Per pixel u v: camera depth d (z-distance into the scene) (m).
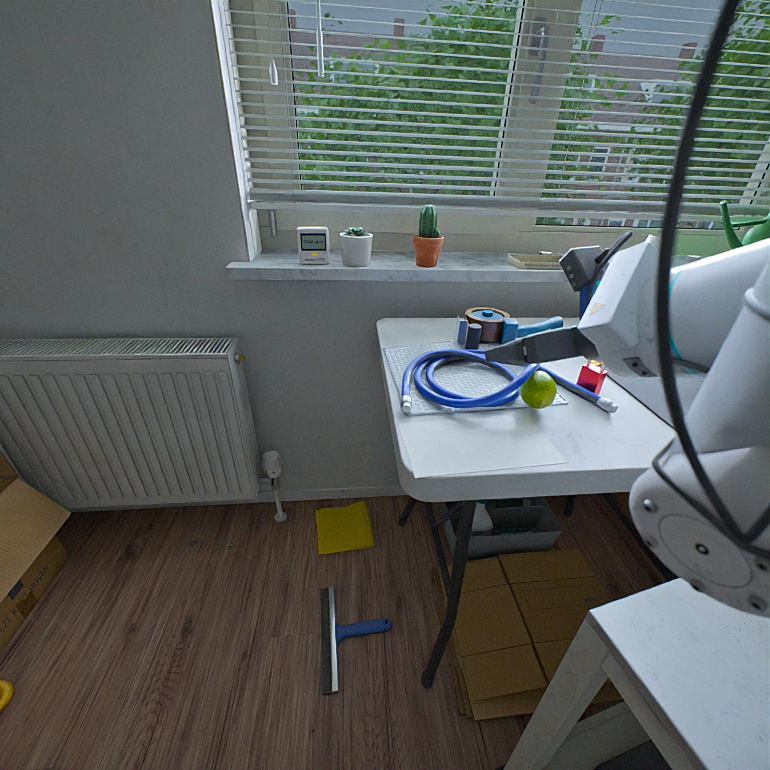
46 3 0.679
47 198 0.828
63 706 0.828
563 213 1.009
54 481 1.052
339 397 1.163
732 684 0.366
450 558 1.176
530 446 0.532
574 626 0.950
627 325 0.322
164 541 1.193
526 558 1.113
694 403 0.228
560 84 0.953
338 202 0.944
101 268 0.910
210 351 0.993
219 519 1.274
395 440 0.563
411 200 0.959
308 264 0.933
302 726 0.813
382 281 0.995
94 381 0.909
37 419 0.945
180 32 0.716
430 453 0.511
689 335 0.289
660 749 0.357
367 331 1.062
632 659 0.381
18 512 0.932
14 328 0.961
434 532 0.940
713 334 0.274
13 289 0.914
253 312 1.002
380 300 1.020
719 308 0.267
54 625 0.970
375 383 1.151
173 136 0.795
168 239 0.893
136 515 1.276
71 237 0.871
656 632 0.405
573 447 0.534
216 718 0.820
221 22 0.754
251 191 0.914
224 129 0.797
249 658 0.921
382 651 0.944
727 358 0.197
